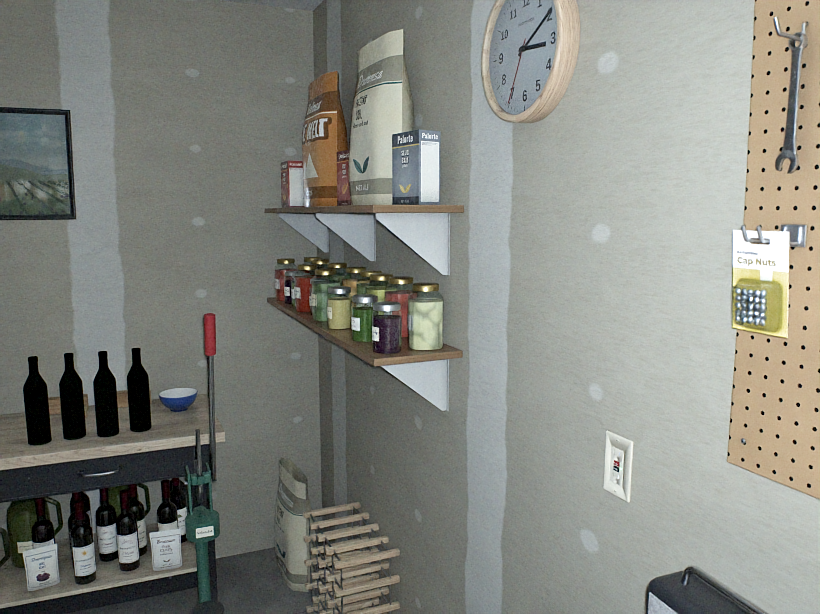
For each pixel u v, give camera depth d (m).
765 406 0.880
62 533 2.666
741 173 0.922
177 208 2.700
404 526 2.172
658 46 1.050
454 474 1.812
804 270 0.818
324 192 2.374
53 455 2.117
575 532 1.322
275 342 2.939
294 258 2.928
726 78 0.935
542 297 1.386
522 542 1.508
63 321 2.575
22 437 2.259
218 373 2.852
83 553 2.272
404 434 2.128
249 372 2.908
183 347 2.778
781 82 0.830
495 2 1.402
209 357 1.892
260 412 2.950
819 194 0.793
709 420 0.998
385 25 2.090
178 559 2.407
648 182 1.089
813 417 0.816
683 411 1.046
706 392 1.001
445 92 1.738
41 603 2.216
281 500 2.768
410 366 1.763
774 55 0.837
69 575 2.345
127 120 2.582
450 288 1.774
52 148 2.472
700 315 1.004
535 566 1.463
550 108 1.305
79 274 2.579
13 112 2.391
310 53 2.845
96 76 2.516
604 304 1.207
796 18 0.805
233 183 2.780
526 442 1.472
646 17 1.069
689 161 1.007
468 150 1.642
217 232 2.778
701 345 1.006
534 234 1.401
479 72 1.571
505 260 1.512
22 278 2.497
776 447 0.867
